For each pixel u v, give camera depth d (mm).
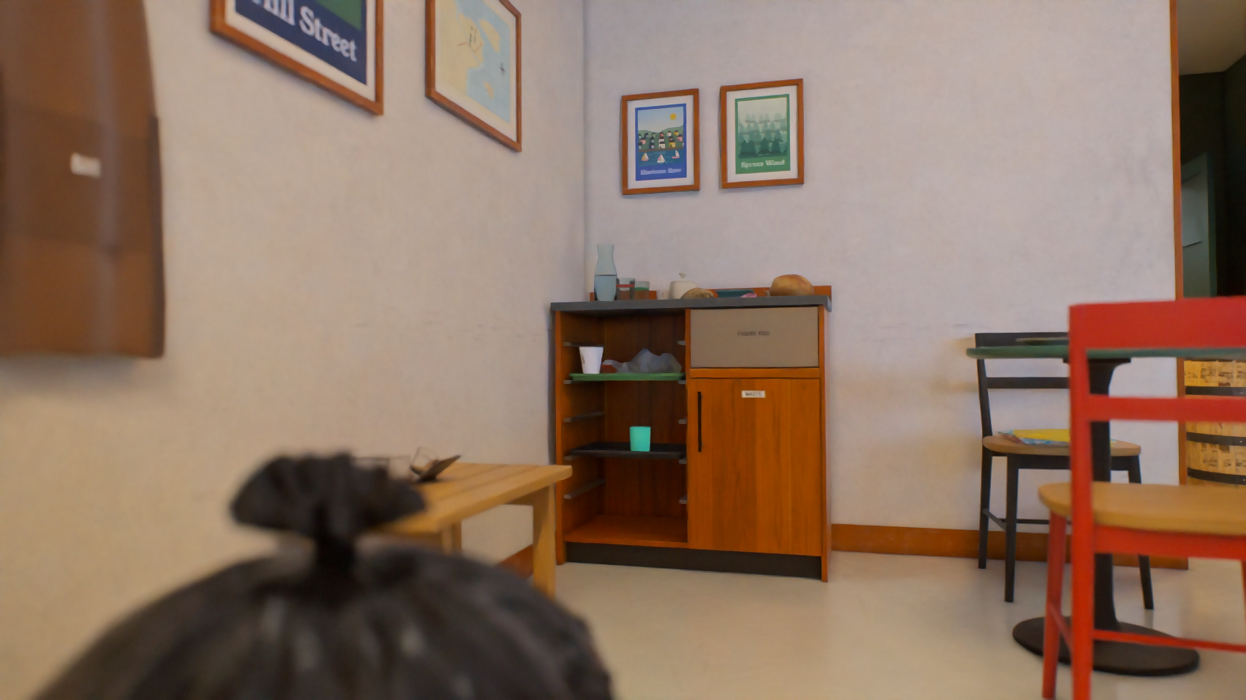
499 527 2574
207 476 1419
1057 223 2953
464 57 2356
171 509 1344
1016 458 2479
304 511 656
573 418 2994
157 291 1260
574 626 678
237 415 1490
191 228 1392
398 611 564
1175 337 1304
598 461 3369
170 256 1348
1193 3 5077
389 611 561
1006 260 2996
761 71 3247
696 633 2195
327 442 1742
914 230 3083
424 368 2138
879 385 3106
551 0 3077
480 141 2476
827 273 3165
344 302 1806
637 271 3368
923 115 3082
